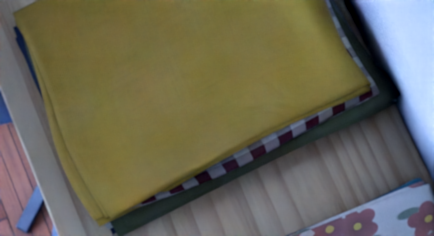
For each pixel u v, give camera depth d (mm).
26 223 2272
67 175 610
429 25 525
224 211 631
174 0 637
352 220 608
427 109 590
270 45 630
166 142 615
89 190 608
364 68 631
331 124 628
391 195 613
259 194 634
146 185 607
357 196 634
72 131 615
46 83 622
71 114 618
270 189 635
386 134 644
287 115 618
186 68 626
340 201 633
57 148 614
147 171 610
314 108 618
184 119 618
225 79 625
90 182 607
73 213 631
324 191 634
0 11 664
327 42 624
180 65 627
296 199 633
